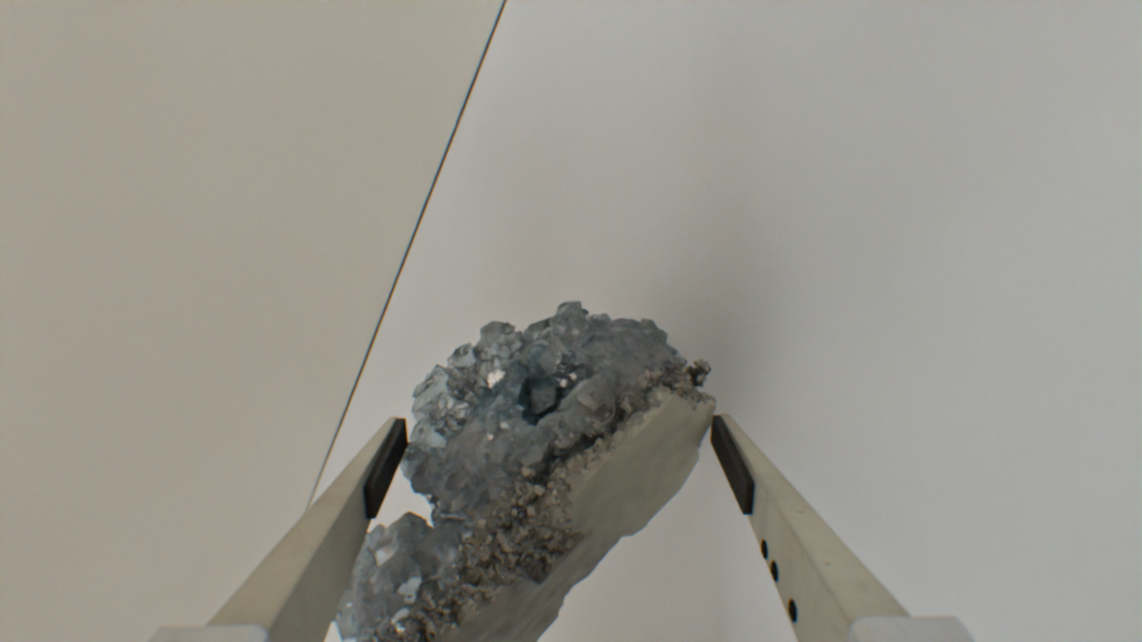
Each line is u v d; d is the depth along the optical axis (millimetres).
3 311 276
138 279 305
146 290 310
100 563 365
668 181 292
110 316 305
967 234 220
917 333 228
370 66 329
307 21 299
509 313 346
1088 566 197
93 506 346
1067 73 206
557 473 142
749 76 271
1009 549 209
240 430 384
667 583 281
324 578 115
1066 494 201
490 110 363
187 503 384
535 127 342
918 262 229
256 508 421
